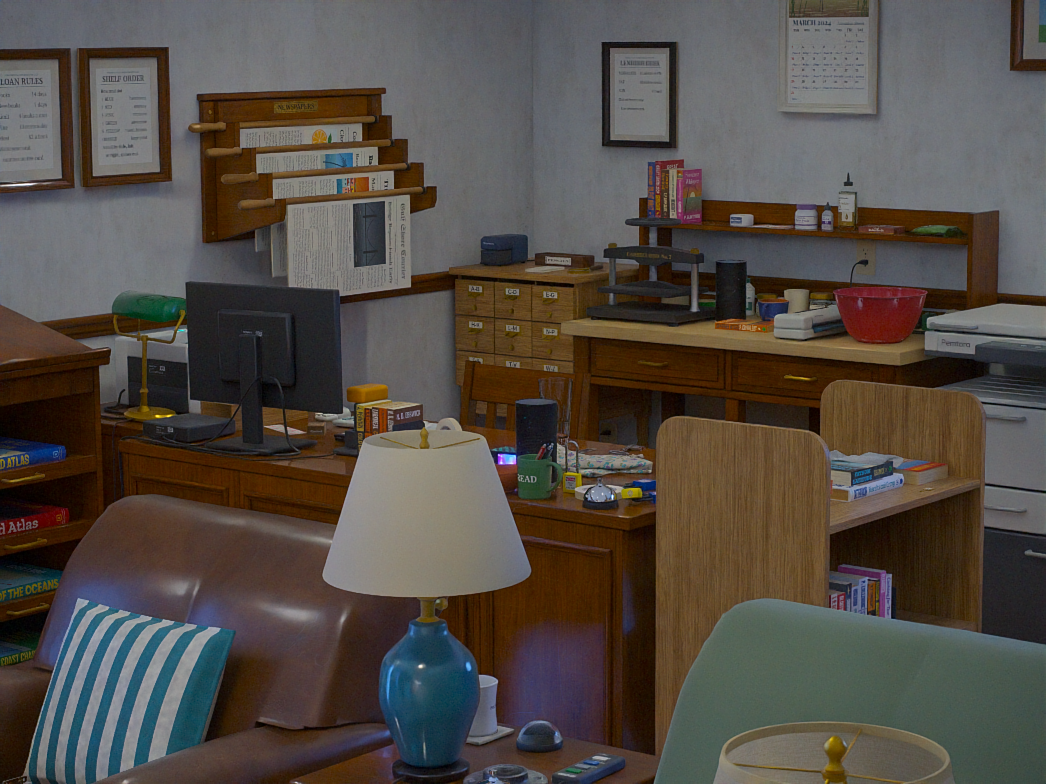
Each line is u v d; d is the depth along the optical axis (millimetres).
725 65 8047
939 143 7574
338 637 4314
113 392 7155
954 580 5663
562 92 8493
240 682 4388
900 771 2351
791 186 7939
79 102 6933
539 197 8614
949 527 5655
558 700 5572
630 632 5451
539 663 5595
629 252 7868
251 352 6230
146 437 6482
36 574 6433
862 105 7707
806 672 3748
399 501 3863
